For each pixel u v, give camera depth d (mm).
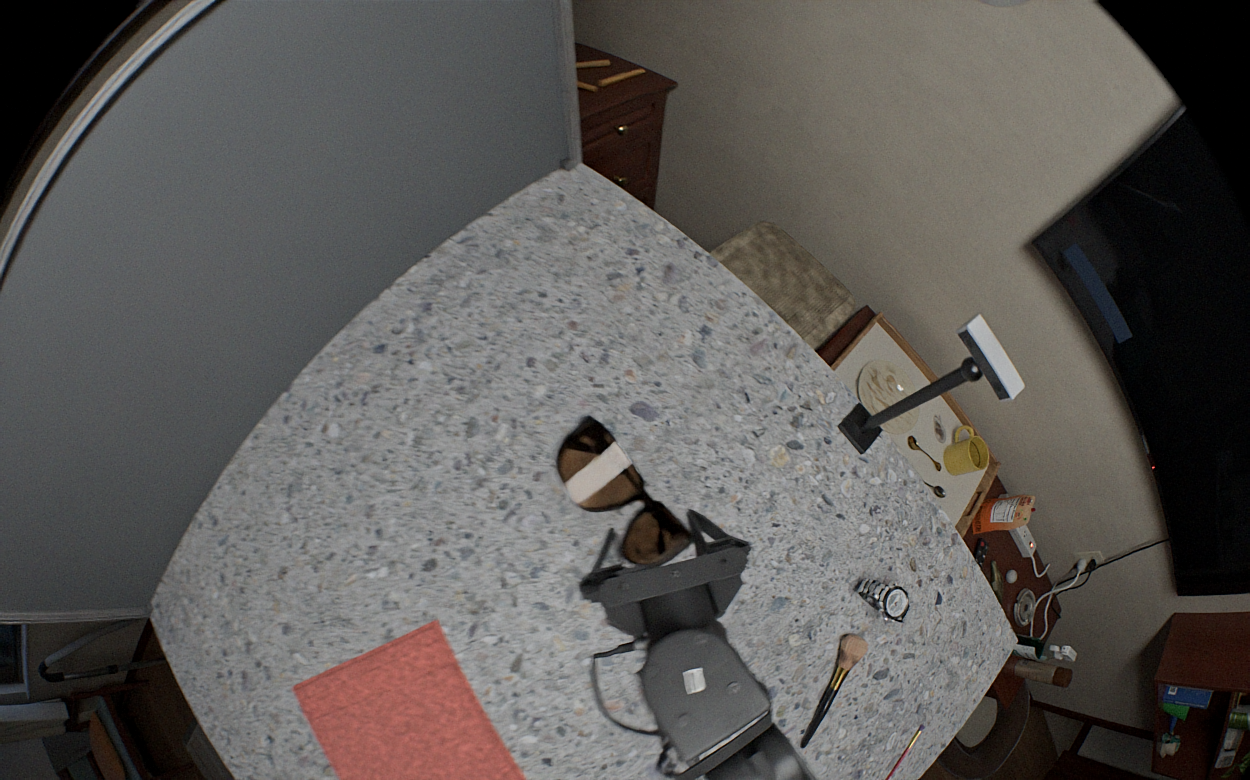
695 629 233
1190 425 219
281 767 501
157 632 522
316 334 564
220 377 444
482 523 566
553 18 328
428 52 286
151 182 148
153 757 1118
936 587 558
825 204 814
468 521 566
